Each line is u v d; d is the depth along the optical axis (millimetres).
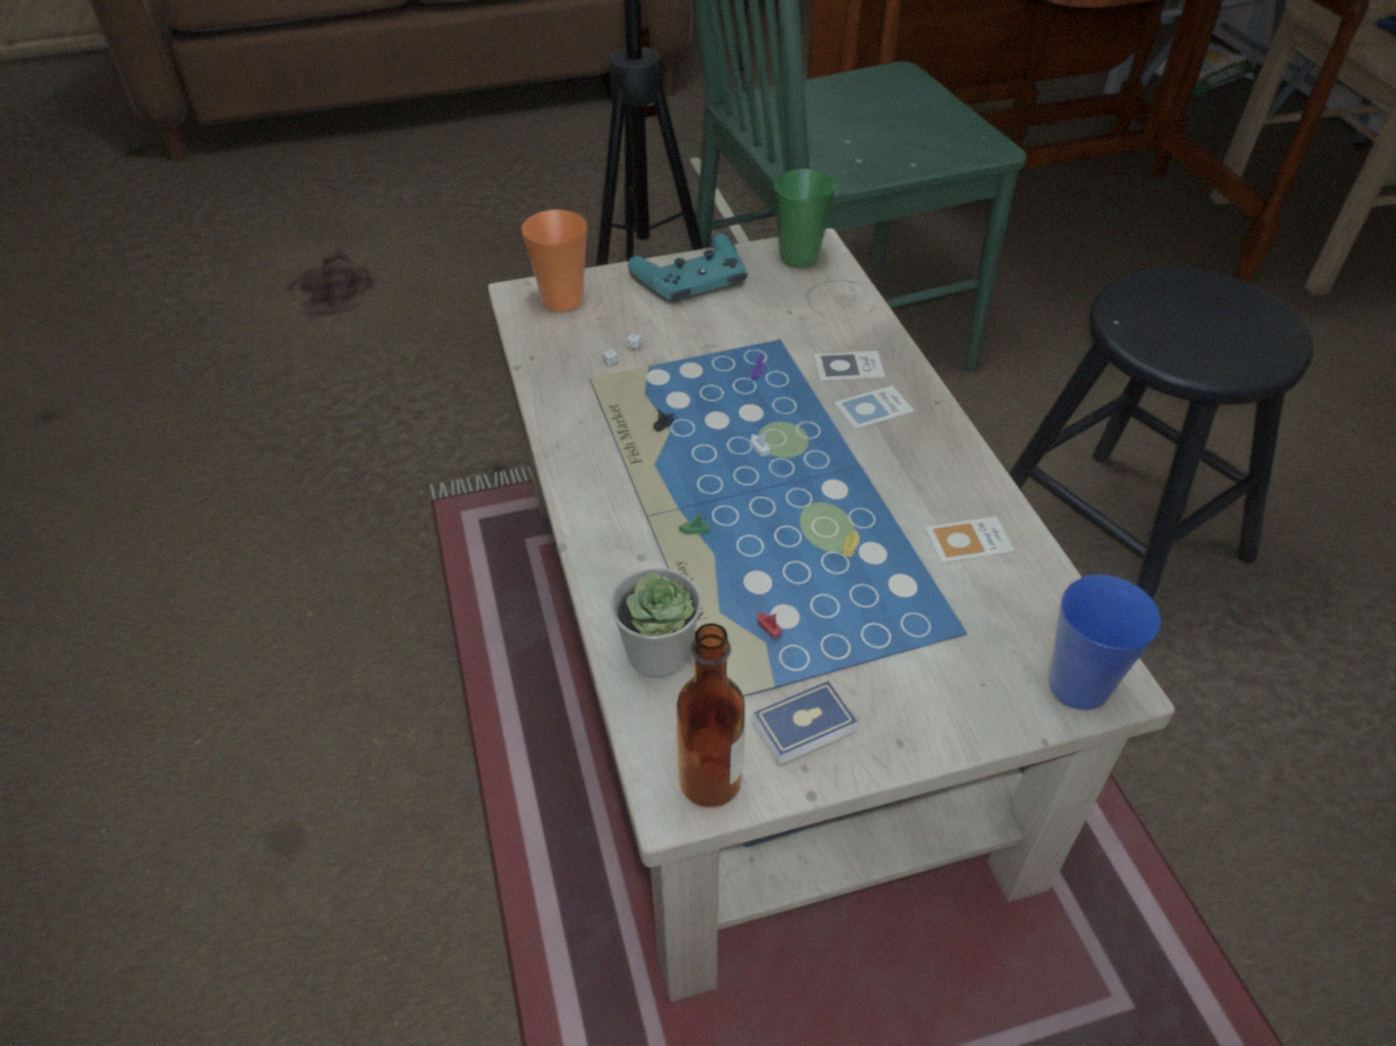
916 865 1266
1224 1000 1293
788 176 1586
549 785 1501
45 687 1630
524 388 1427
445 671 1645
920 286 2351
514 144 2817
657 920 1212
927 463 1320
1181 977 1312
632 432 1360
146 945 1355
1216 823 1460
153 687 1629
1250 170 2692
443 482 1934
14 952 1350
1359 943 1345
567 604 1727
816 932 1354
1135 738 1554
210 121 2674
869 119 1913
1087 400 2079
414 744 1556
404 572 1786
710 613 1155
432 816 1476
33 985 1322
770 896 1241
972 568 1201
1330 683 1617
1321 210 2557
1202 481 1921
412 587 1763
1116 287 1555
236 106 2663
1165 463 1954
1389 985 1309
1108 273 2380
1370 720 1572
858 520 1249
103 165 2755
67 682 1636
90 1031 1284
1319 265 2288
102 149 2815
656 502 1273
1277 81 2367
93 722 1586
